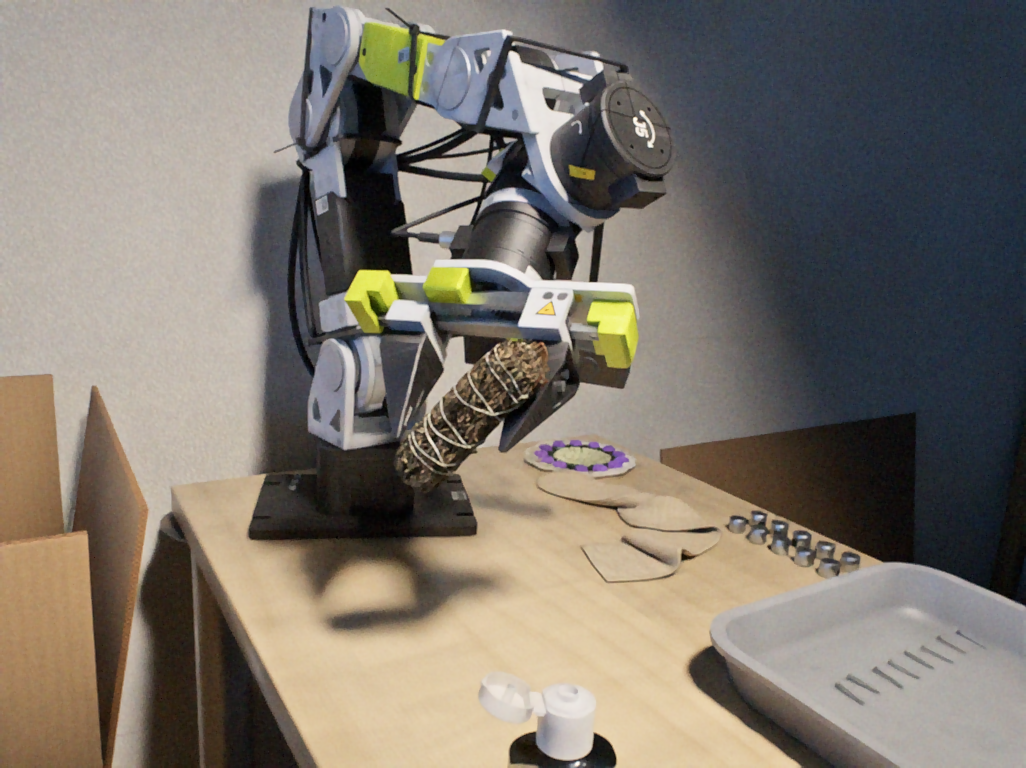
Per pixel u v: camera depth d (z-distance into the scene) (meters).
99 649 0.510
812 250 1.183
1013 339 1.552
